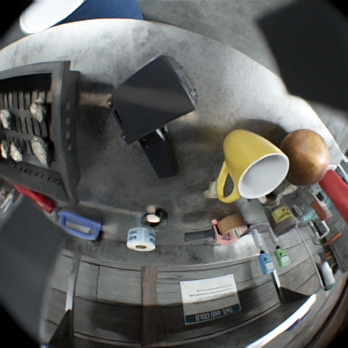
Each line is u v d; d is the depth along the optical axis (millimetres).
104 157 241
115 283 413
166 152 214
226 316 392
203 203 370
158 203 349
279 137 253
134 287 430
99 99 170
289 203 468
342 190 263
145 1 382
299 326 255
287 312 242
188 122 219
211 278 558
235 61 155
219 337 238
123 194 314
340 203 261
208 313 399
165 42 131
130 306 354
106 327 231
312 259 734
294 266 685
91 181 276
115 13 223
